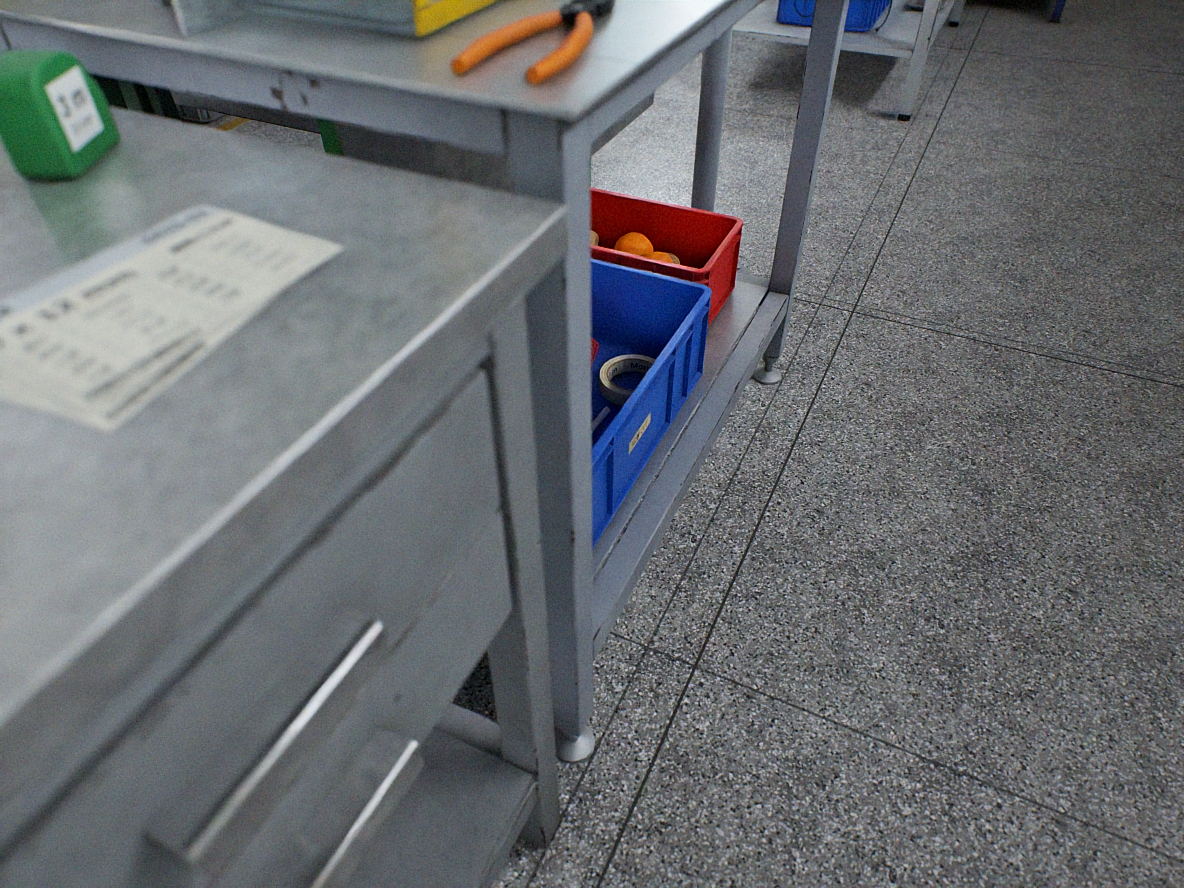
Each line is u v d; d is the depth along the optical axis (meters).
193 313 0.373
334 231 0.436
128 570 0.264
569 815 0.961
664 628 1.155
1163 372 1.590
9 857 0.274
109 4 0.622
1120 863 0.919
